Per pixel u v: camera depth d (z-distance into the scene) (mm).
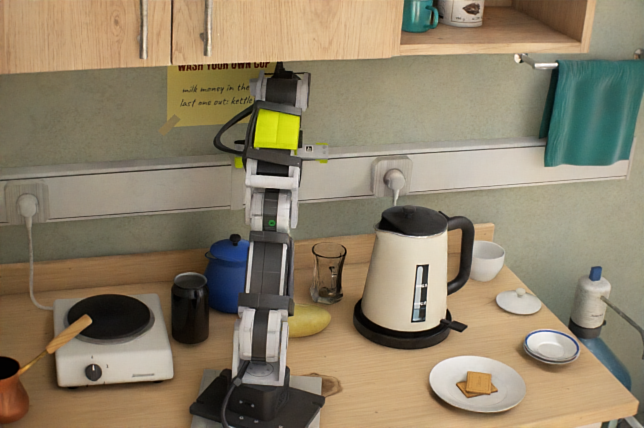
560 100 1923
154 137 1792
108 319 1623
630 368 2452
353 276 1957
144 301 1703
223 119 1817
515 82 1981
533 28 1728
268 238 1500
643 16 2012
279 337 1463
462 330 1715
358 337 1749
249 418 1474
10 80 1663
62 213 1754
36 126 1713
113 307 1656
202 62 1445
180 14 1404
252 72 1796
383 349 1717
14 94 1676
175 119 1787
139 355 1555
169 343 1599
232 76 1787
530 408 1572
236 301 1776
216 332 1734
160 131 1788
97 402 1516
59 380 1519
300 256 1959
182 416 1501
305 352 1694
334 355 1690
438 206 2049
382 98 1903
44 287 1814
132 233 1859
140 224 1856
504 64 1956
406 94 1916
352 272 1972
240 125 1836
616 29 2004
